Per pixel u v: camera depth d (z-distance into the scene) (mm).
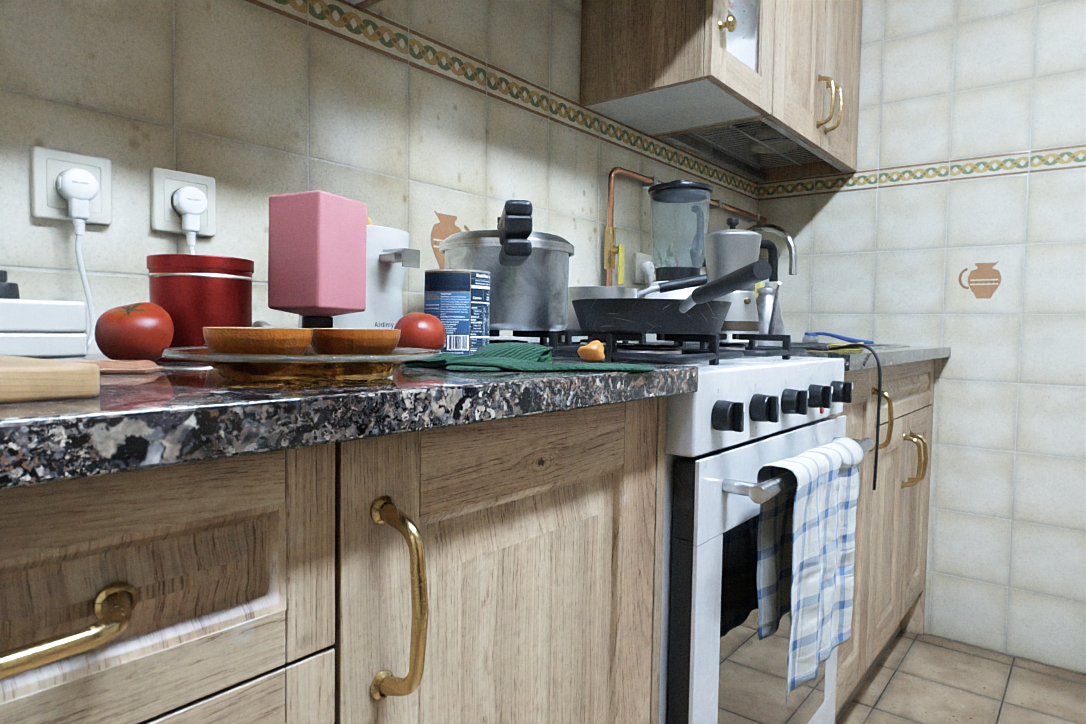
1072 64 1921
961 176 2092
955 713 1730
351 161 1149
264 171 1032
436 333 843
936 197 2135
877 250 2243
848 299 2302
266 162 1033
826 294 2345
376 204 1192
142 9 894
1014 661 2011
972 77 2068
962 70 2083
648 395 706
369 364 557
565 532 674
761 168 2447
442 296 894
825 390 1101
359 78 1154
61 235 835
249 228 1017
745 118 1712
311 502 452
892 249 2215
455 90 1324
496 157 1420
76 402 354
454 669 566
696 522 809
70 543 347
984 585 2085
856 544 1527
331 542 466
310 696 458
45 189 811
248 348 472
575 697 700
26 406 335
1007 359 2033
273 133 1040
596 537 717
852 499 1050
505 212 925
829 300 2340
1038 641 2005
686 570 832
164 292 710
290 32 1055
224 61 979
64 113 832
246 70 1004
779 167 2407
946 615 2149
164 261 706
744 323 1188
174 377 519
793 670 893
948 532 2140
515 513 623
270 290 772
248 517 423
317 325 777
